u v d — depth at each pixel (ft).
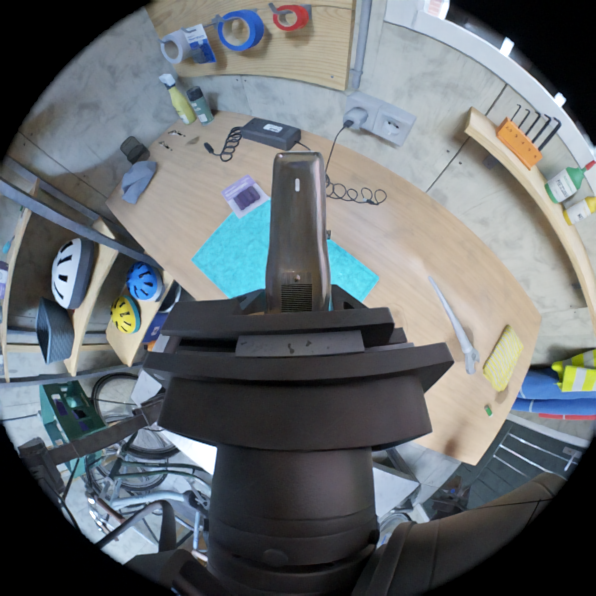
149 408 1.192
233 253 1.362
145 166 1.422
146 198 1.529
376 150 1.348
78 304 1.319
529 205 0.680
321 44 0.588
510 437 2.277
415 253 1.322
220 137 1.596
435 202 1.383
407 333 1.241
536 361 1.636
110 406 3.218
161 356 0.186
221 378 0.167
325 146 1.504
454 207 1.300
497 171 0.733
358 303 0.338
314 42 0.584
